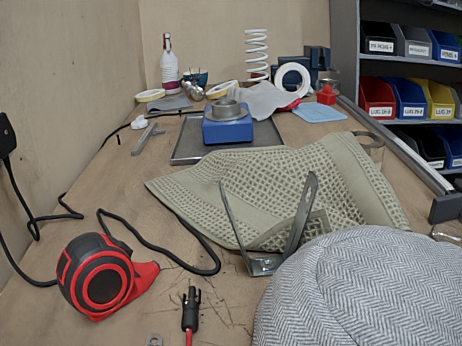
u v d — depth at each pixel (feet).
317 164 1.532
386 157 1.955
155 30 4.081
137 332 0.918
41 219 1.450
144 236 1.395
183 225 1.446
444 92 3.813
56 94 1.851
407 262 0.651
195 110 3.156
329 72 4.428
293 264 0.800
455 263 0.627
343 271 0.678
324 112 2.840
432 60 3.317
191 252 1.288
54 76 1.811
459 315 0.488
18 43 1.345
